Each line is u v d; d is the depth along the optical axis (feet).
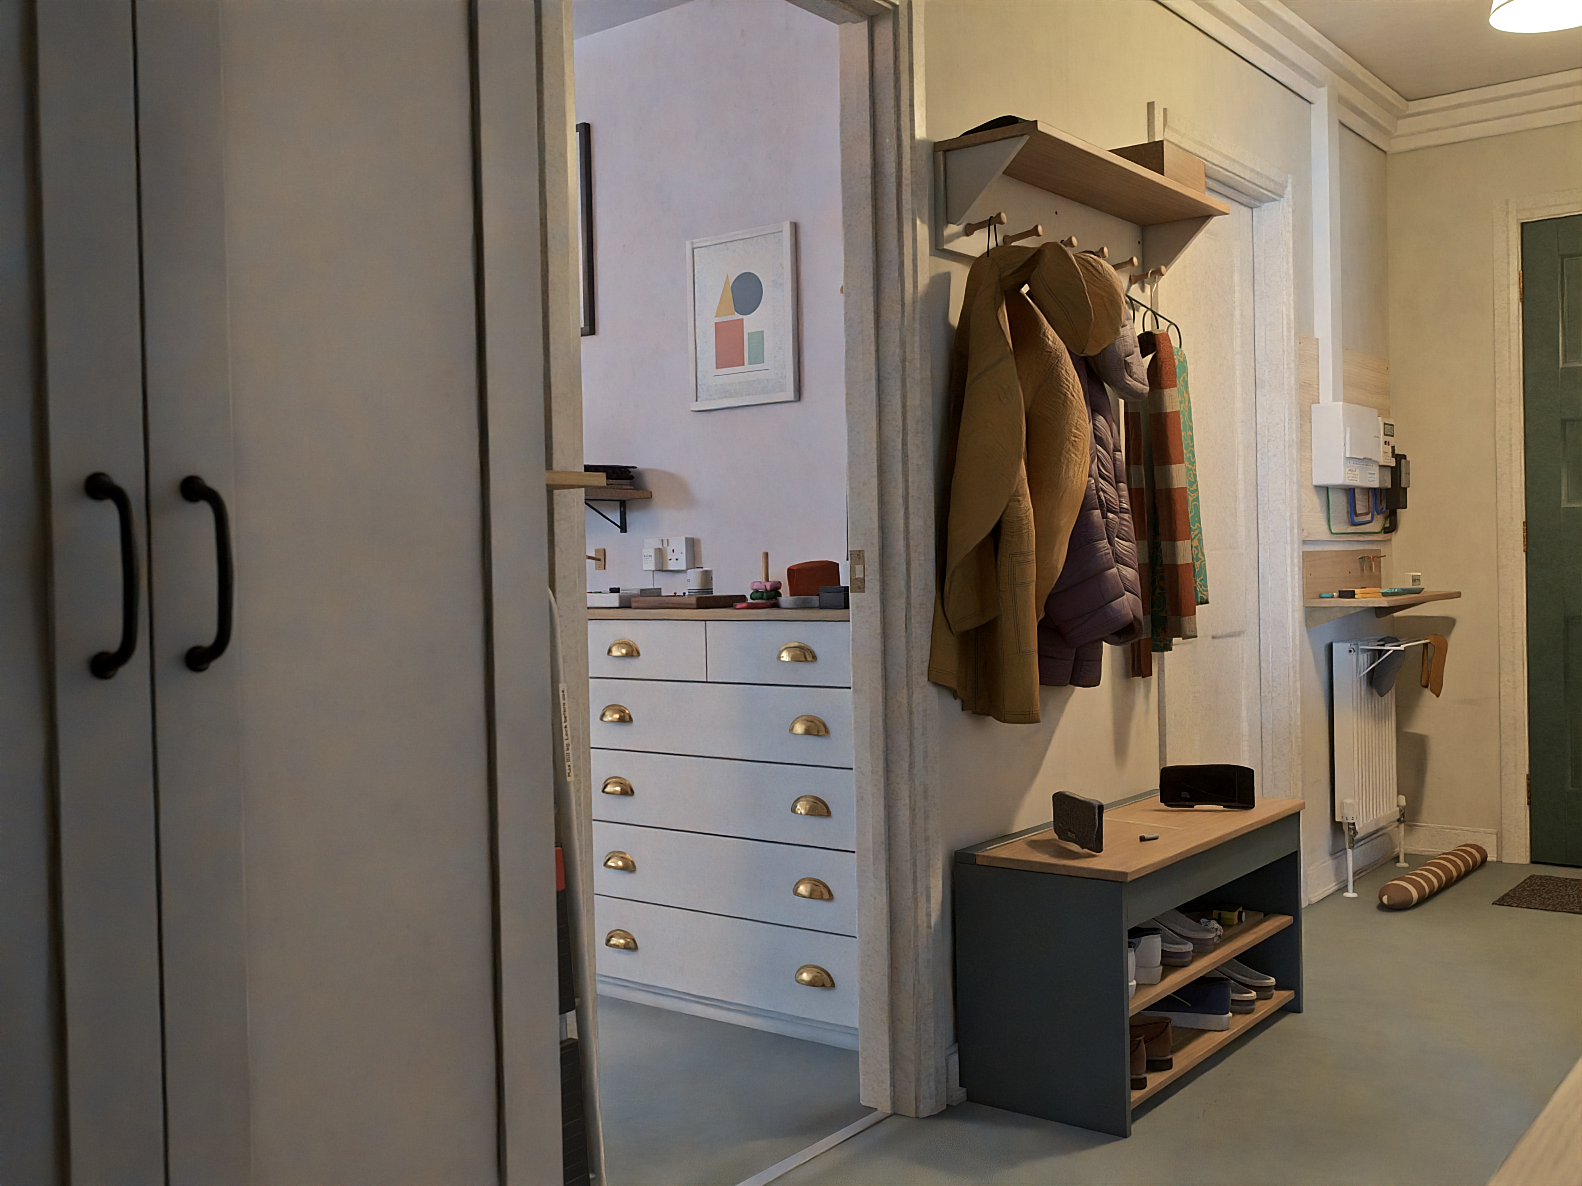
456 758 4.410
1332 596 14.541
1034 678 9.209
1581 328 15.536
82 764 3.507
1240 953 11.194
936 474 9.293
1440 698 16.433
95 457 3.537
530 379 4.614
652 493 13.298
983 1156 8.450
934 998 9.113
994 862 9.139
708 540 12.912
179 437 3.704
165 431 3.675
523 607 4.584
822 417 12.133
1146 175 10.019
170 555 3.683
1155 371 11.204
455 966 4.401
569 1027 6.733
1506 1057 9.896
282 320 3.964
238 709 3.825
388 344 4.231
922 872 9.063
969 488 9.051
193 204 3.738
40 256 3.454
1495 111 15.775
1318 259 14.691
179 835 3.696
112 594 3.567
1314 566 14.554
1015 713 9.225
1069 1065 8.874
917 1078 9.065
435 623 4.353
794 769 10.419
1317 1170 8.158
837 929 10.227
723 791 10.821
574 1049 6.416
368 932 4.162
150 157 3.650
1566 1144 2.762
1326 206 14.631
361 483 4.156
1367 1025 10.626
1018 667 9.165
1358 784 14.777
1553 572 15.719
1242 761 13.965
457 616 4.417
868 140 9.028
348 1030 4.108
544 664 4.650
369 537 4.175
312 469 4.033
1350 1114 8.957
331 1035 4.066
